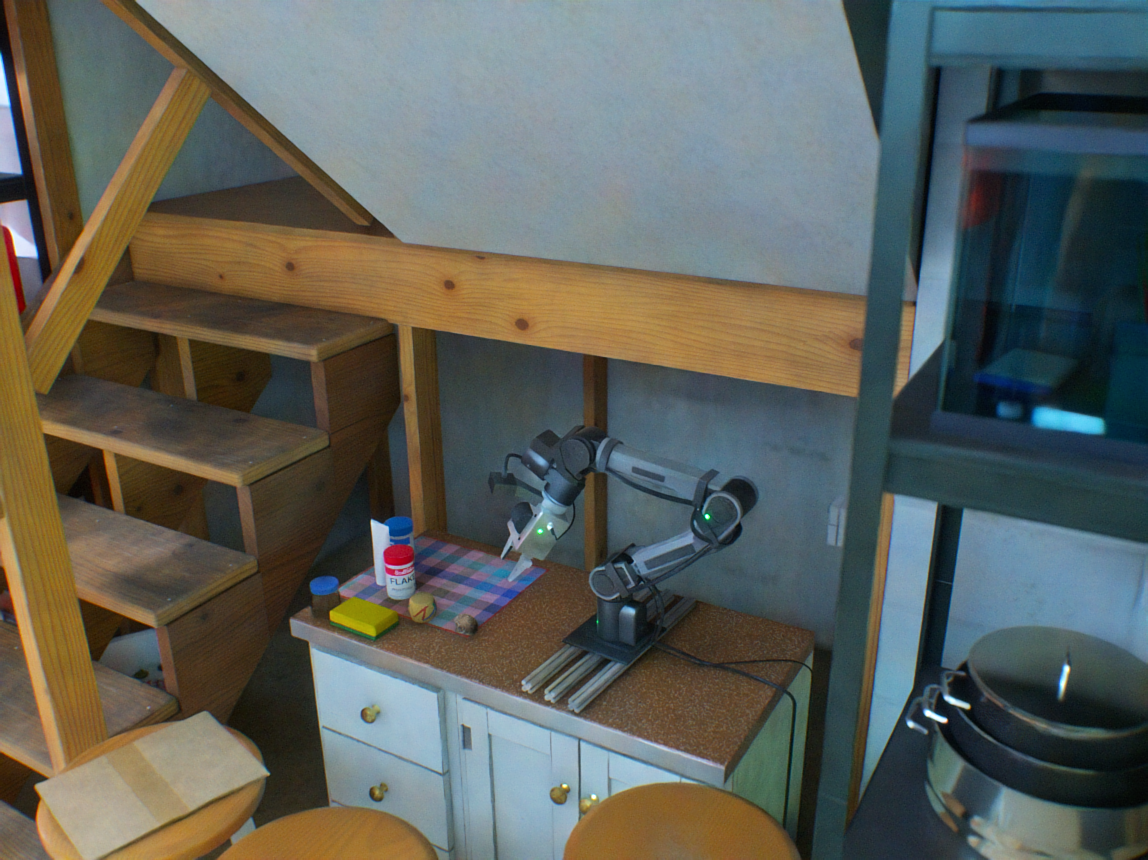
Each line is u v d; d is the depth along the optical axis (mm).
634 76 1394
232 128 3088
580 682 1818
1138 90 1456
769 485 3138
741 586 3303
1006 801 1231
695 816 1510
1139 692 1257
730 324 1990
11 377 1568
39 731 1940
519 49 1417
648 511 3387
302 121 1849
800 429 3029
